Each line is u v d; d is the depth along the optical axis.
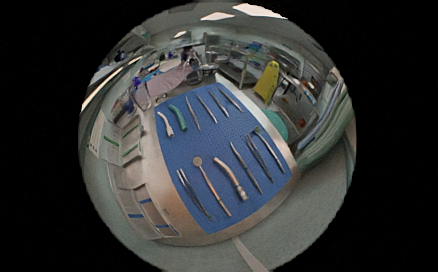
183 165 0.229
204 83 0.384
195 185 0.210
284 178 0.219
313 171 0.205
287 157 0.251
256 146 0.260
